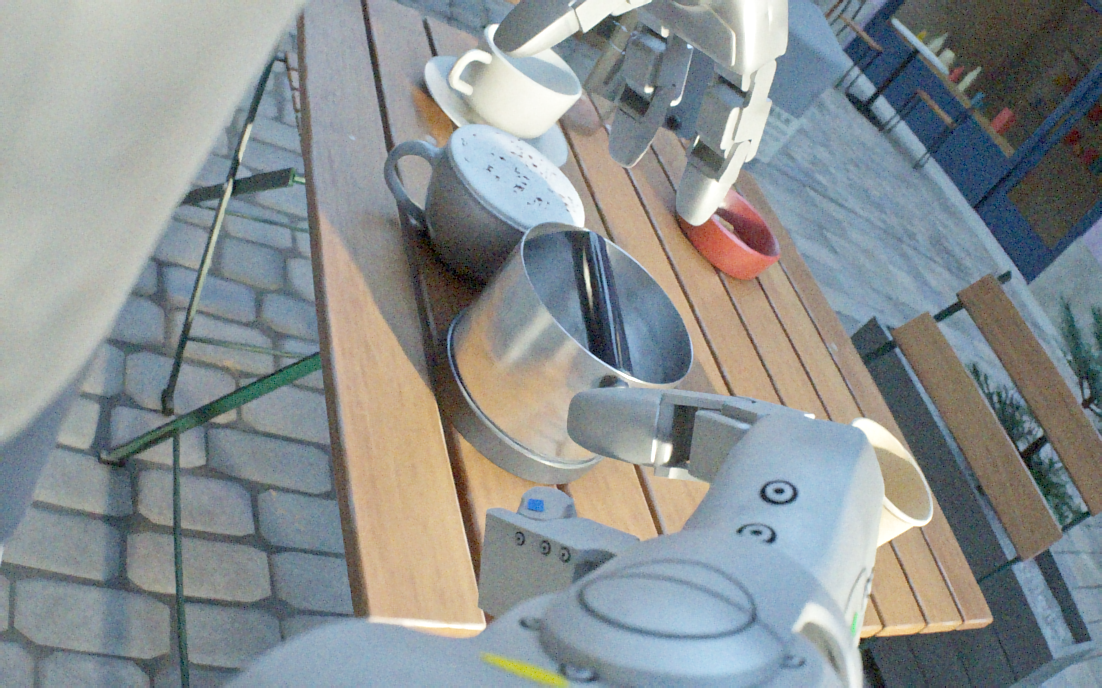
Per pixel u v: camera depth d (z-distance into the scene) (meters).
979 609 0.686
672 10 0.406
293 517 1.237
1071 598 1.695
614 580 0.131
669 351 0.495
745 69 0.393
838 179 4.511
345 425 0.418
